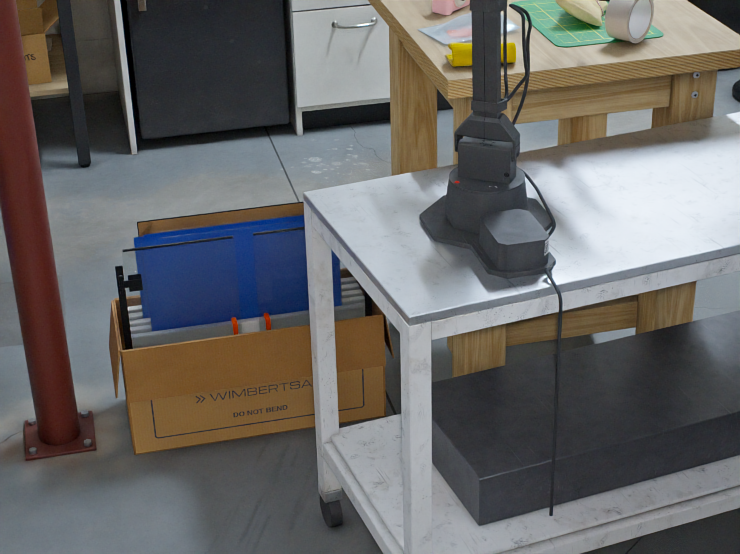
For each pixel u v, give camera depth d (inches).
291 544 104.63
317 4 168.63
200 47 168.92
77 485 112.00
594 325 115.36
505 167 85.87
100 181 165.85
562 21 106.73
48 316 110.94
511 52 97.69
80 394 124.08
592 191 92.60
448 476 95.91
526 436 94.45
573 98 101.60
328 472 103.55
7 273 145.34
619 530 92.54
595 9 105.25
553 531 91.57
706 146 98.83
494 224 83.75
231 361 112.87
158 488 111.34
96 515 108.45
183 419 114.98
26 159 104.56
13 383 126.04
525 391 99.43
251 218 116.40
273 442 116.60
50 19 167.55
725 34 103.16
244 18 168.50
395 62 119.55
